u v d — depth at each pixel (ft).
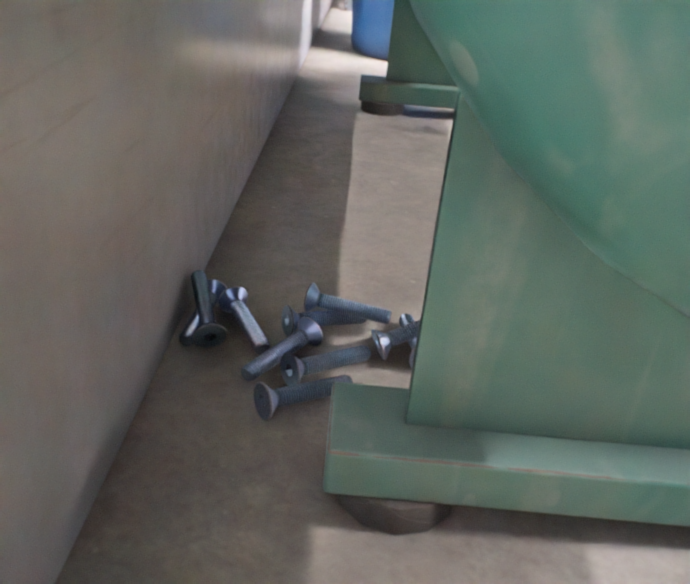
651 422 1.148
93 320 1.102
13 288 0.823
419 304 1.873
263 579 1.076
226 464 1.288
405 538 1.168
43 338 0.920
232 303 1.699
